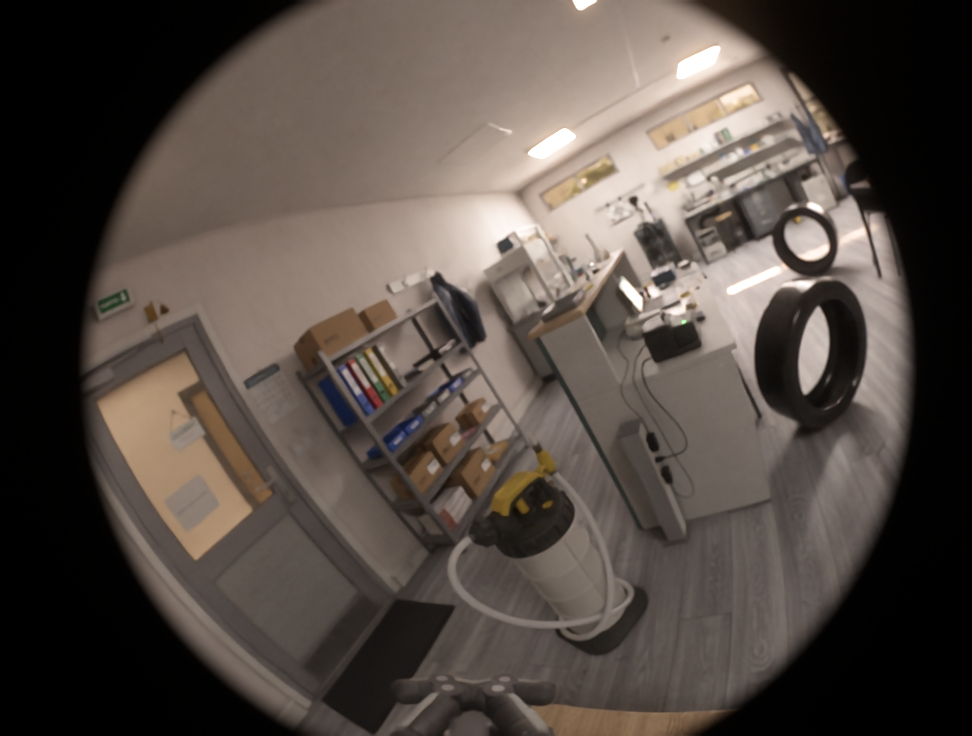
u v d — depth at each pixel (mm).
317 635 1556
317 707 1244
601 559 1135
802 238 3474
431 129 2481
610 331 1972
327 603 1697
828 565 774
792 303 1164
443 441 2426
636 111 4537
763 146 4123
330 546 1864
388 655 1503
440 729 119
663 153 5063
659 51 2588
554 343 1314
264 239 2161
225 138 1224
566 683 991
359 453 2269
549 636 1243
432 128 2473
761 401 1758
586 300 1319
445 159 3230
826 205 3660
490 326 4019
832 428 1229
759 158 4384
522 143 3894
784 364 1170
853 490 915
